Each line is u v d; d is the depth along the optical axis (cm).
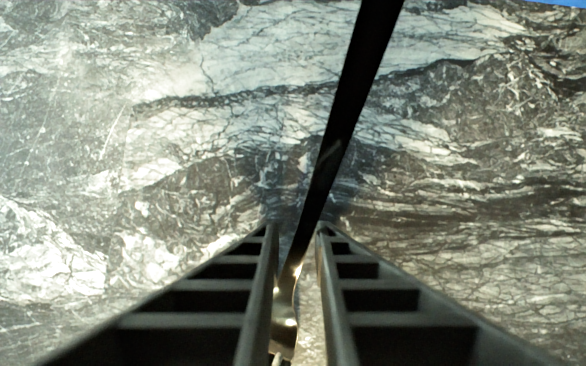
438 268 12.3
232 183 12.5
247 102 12.6
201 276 8.3
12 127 12.6
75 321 12.4
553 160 12.4
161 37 12.7
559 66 12.5
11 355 12.4
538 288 12.2
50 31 12.7
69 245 12.5
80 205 12.5
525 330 12.2
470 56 12.5
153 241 12.5
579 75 12.5
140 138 12.6
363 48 9.7
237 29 12.7
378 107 12.5
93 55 12.7
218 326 6.3
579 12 12.5
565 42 12.5
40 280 12.5
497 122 12.4
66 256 12.5
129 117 12.6
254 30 12.7
